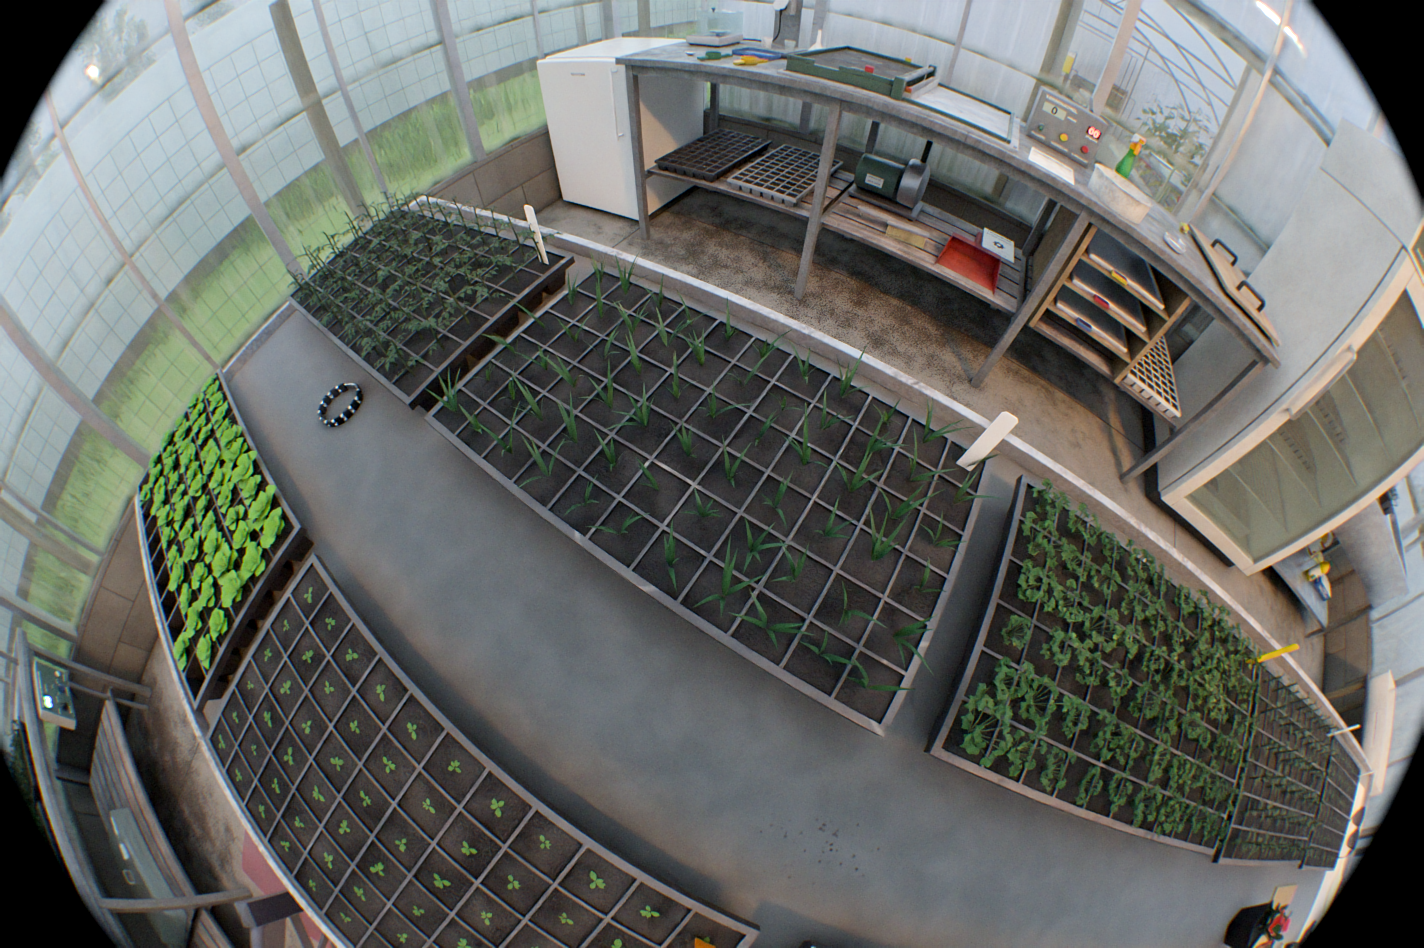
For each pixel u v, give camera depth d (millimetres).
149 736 646
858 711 298
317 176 2764
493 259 504
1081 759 258
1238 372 855
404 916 187
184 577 306
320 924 166
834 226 1441
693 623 329
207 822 576
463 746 275
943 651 359
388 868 209
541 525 416
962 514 377
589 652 360
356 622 312
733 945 205
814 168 1605
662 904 223
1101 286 1056
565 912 214
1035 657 309
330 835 212
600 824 287
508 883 221
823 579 350
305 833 205
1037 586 342
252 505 352
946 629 369
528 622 370
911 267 1916
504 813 251
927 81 1093
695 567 354
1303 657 801
